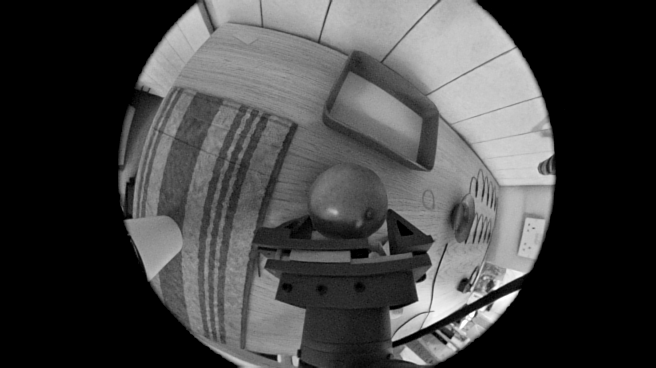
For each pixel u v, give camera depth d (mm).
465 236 227
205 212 117
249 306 122
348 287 62
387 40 145
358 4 104
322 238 159
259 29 143
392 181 192
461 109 203
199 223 113
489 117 176
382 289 58
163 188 98
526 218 232
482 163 312
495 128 188
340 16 126
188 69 110
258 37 143
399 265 65
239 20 132
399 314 124
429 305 223
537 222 183
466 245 269
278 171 146
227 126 130
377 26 129
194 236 109
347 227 104
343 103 170
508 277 1379
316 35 166
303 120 160
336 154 170
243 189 133
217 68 126
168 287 78
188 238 105
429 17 89
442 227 228
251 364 139
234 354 139
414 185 205
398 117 196
